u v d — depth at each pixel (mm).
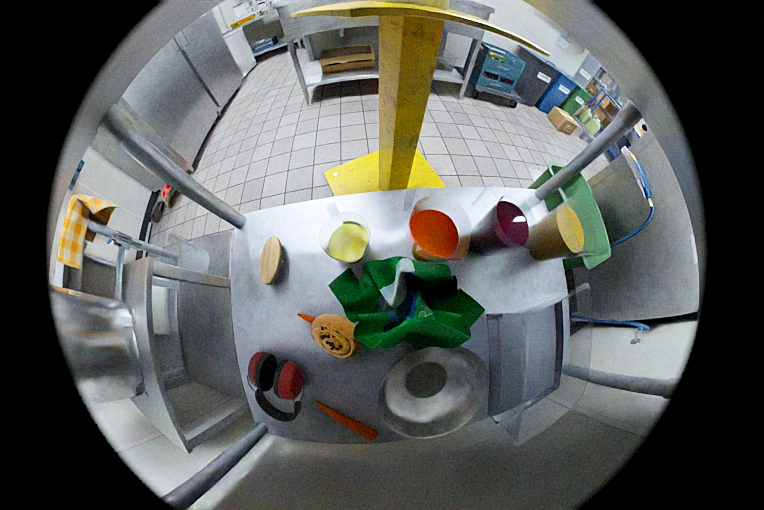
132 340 129
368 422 317
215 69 781
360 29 848
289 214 445
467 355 309
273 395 329
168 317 516
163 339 489
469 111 1109
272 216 445
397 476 203
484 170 950
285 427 303
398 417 286
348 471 225
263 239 430
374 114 1069
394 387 327
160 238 873
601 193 430
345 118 1062
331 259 416
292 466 215
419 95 365
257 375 273
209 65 676
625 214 302
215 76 833
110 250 422
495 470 141
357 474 215
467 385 310
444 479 167
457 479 156
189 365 428
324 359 360
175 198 963
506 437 232
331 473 213
